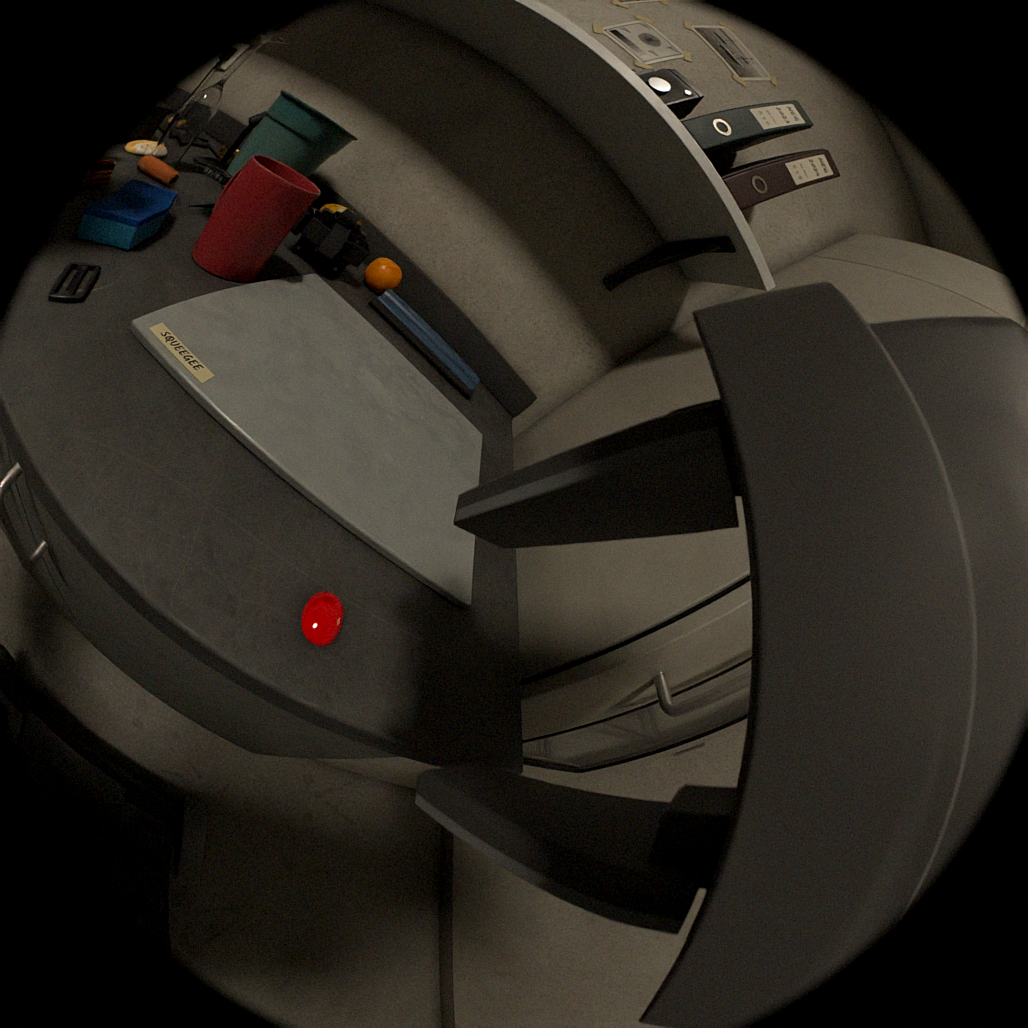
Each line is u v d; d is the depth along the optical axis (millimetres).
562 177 359
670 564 270
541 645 310
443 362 446
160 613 77
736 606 210
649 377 481
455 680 194
